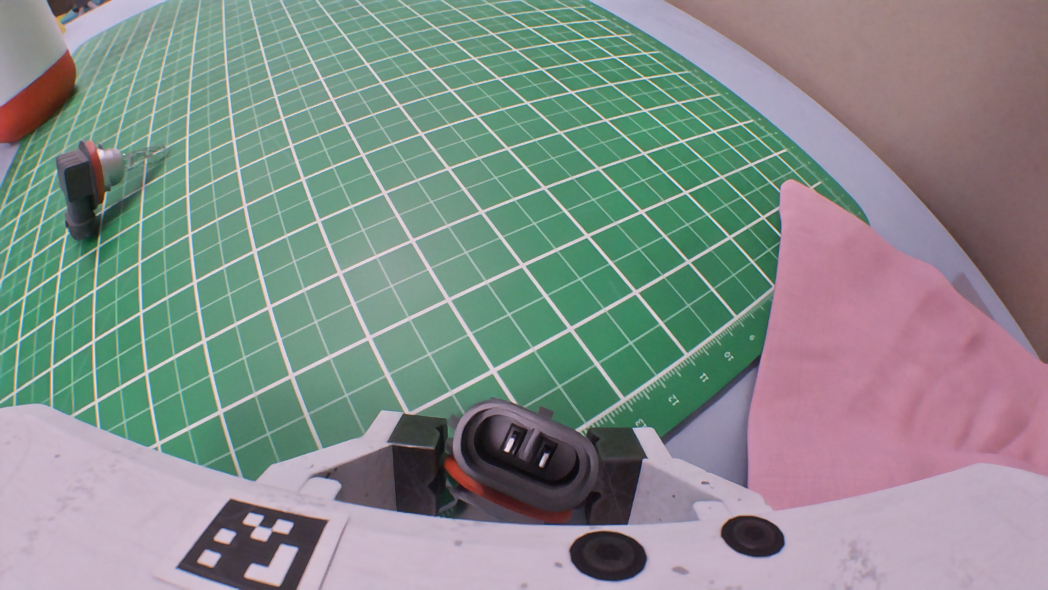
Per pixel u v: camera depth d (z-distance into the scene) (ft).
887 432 0.371
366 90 0.608
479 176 0.517
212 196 0.468
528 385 0.384
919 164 0.702
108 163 0.398
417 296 0.420
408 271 0.435
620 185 0.534
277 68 0.648
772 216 0.543
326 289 0.414
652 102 0.659
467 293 0.428
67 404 0.293
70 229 0.379
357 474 0.229
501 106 0.603
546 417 0.238
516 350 0.401
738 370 0.410
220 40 0.734
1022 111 0.427
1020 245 0.526
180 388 0.335
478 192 0.502
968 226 0.637
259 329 0.381
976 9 0.417
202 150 0.517
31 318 0.332
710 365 0.411
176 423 0.316
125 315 0.363
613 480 0.262
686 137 0.614
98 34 0.872
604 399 0.383
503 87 0.634
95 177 0.370
